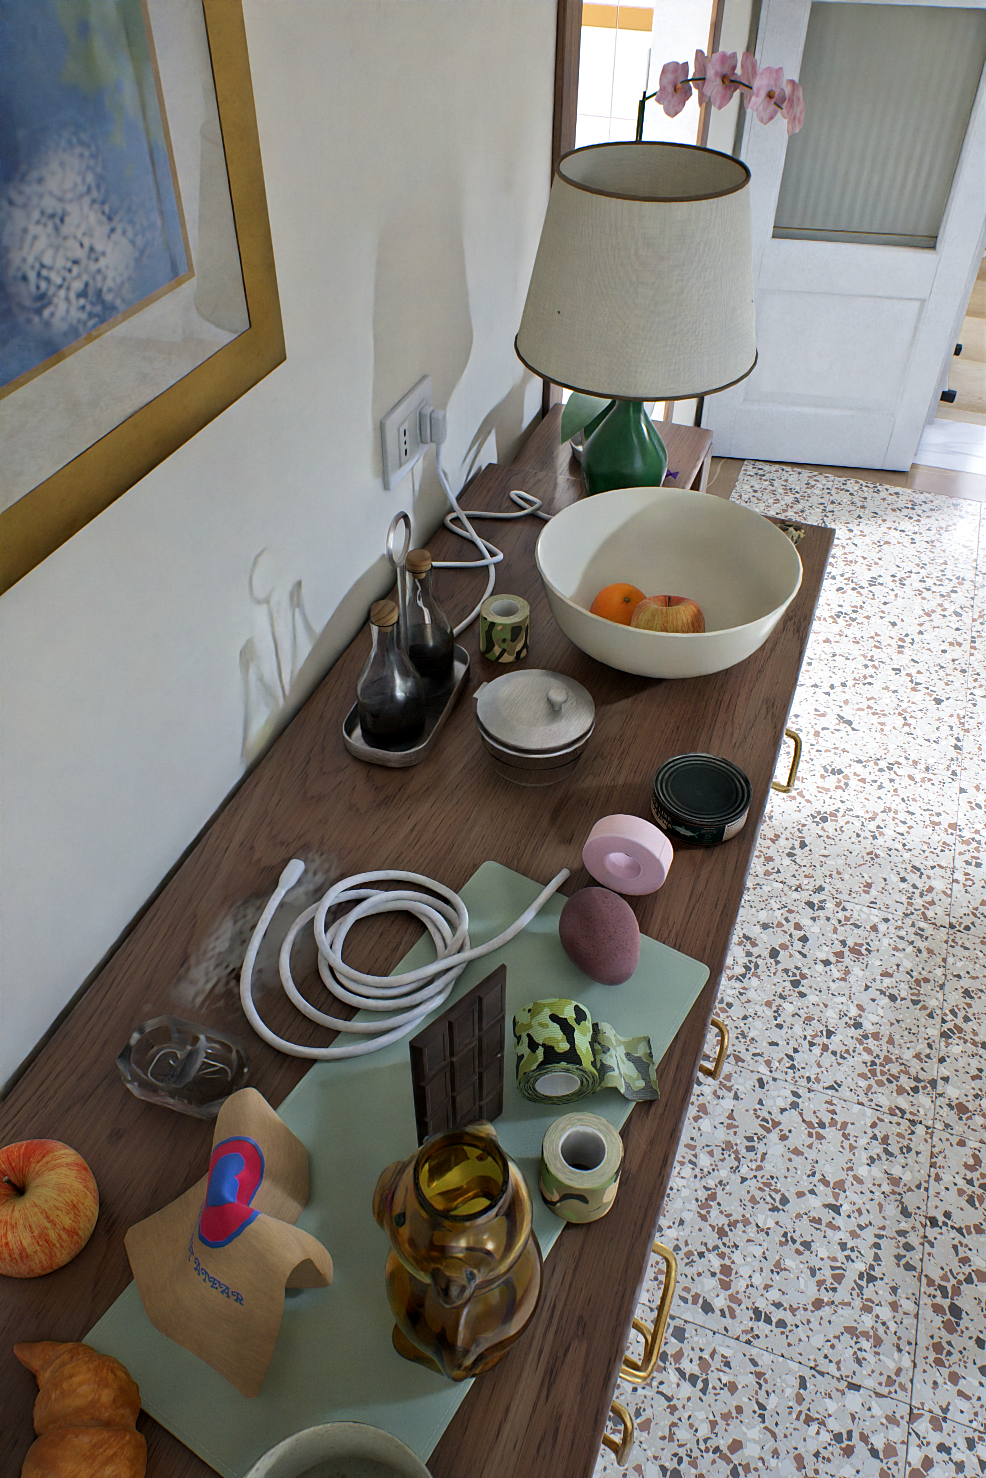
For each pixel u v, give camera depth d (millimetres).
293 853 916
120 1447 559
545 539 1084
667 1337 1423
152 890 890
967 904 1958
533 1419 610
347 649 1120
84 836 781
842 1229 1529
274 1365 625
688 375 1032
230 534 870
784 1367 1398
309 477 973
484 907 870
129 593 762
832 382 2953
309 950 844
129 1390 588
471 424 1342
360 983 810
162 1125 737
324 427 977
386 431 1091
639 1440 1336
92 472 653
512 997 809
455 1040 616
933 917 1935
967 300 3061
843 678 2423
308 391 933
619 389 1035
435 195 1079
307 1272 620
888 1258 1500
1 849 698
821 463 3114
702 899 885
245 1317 603
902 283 2750
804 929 1913
